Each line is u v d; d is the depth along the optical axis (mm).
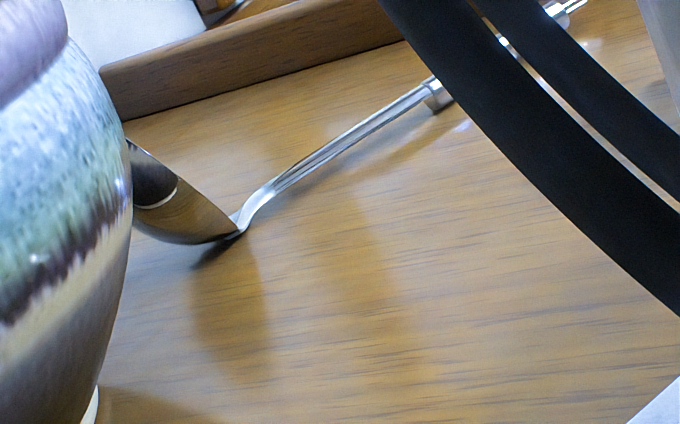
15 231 265
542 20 114
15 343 268
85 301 293
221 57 635
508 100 120
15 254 265
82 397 316
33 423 287
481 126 123
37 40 291
